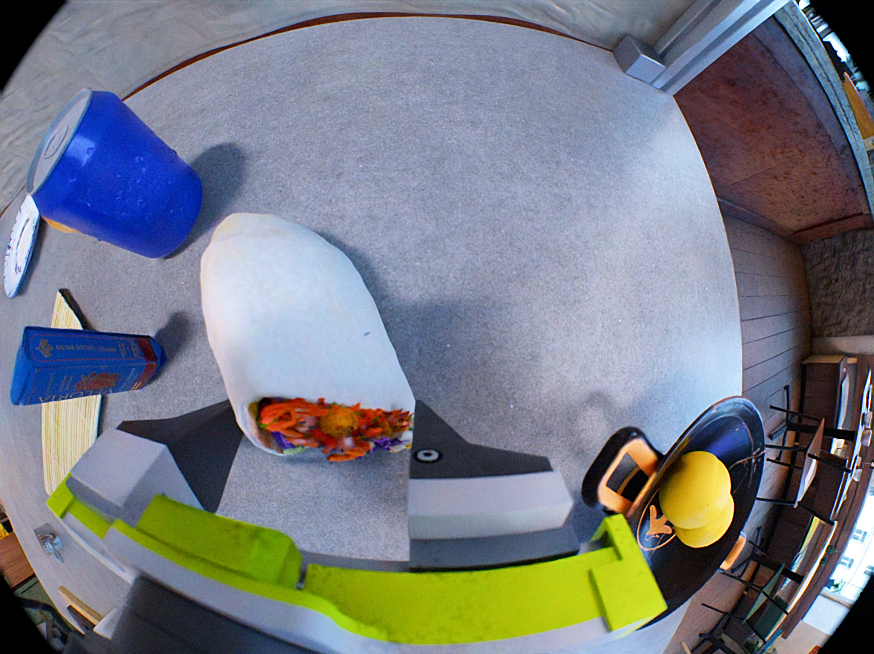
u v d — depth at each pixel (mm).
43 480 113
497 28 192
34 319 125
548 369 183
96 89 102
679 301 199
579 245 188
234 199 163
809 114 221
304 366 92
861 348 690
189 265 158
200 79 159
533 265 184
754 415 131
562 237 187
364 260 172
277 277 94
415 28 183
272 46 167
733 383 207
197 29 125
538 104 191
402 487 170
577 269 187
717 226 212
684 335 198
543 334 183
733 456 148
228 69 162
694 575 133
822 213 696
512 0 170
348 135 173
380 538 167
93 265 144
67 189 51
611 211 193
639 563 50
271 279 91
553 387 183
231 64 163
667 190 203
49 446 116
